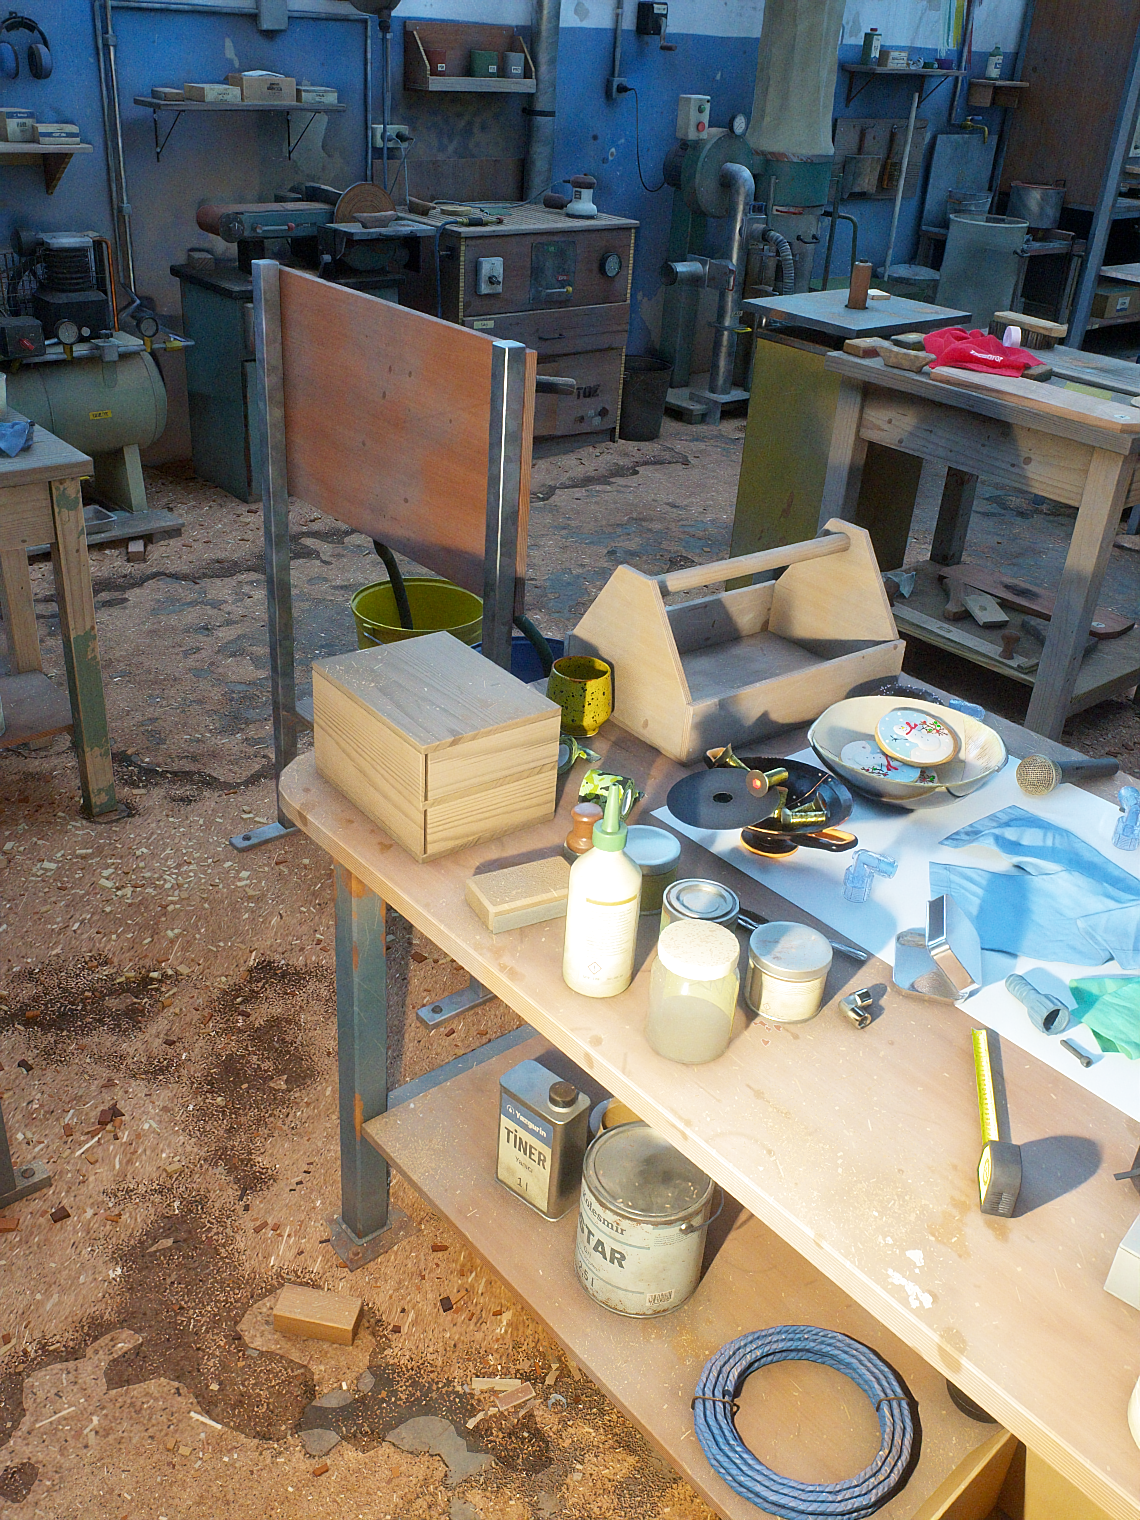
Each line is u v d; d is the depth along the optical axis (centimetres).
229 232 433.7
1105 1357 97.9
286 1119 217.0
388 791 149.5
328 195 461.2
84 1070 223.8
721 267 561.1
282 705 272.5
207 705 340.0
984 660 345.7
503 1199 175.0
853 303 376.7
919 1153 114.5
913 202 716.0
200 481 485.7
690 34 577.4
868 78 657.0
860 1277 103.1
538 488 506.9
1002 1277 103.6
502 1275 164.8
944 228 732.7
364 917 169.2
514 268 492.3
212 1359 178.8
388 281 465.5
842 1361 155.1
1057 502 533.6
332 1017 239.2
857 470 356.1
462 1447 170.3
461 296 482.4
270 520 253.9
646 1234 153.5
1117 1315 101.2
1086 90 697.7
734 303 587.2
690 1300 163.1
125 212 452.1
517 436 194.9
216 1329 183.0
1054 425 301.4
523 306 501.9
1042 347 362.8
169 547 427.5
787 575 201.9
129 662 358.5
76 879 269.8
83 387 415.6
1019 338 351.2
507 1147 173.0
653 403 564.1
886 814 163.4
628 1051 123.4
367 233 443.6
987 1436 149.7
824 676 180.2
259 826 290.4
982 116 723.8
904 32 660.1
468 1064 199.4
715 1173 113.7
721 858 152.7
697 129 548.4
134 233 460.8
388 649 161.2
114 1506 161.0
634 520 483.4
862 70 634.6
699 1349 157.1
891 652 187.3
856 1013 127.7
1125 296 778.3
